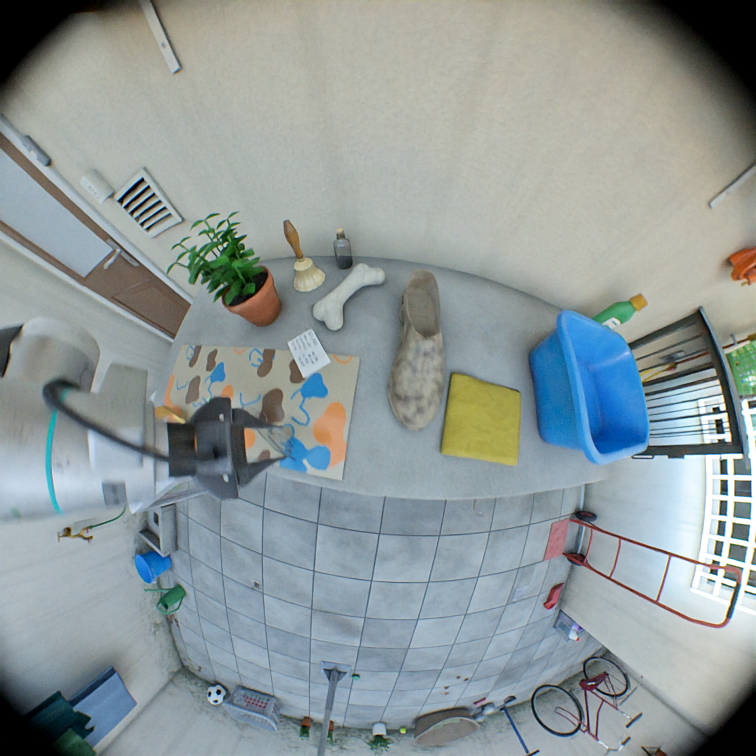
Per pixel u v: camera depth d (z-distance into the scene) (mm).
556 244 226
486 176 164
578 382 182
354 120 111
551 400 254
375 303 356
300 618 687
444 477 272
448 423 284
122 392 61
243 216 264
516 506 928
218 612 608
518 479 267
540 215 189
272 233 325
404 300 298
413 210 265
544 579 723
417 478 273
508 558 819
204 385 304
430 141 133
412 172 190
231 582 728
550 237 219
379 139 140
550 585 693
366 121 113
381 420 296
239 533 857
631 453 149
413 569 835
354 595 774
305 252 393
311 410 296
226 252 174
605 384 281
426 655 576
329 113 99
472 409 280
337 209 276
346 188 230
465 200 220
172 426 109
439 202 238
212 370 313
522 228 231
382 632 671
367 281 345
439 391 276
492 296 374
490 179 167
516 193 172
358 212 283
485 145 117
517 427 286
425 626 682
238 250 202
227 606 646
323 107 89
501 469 273
